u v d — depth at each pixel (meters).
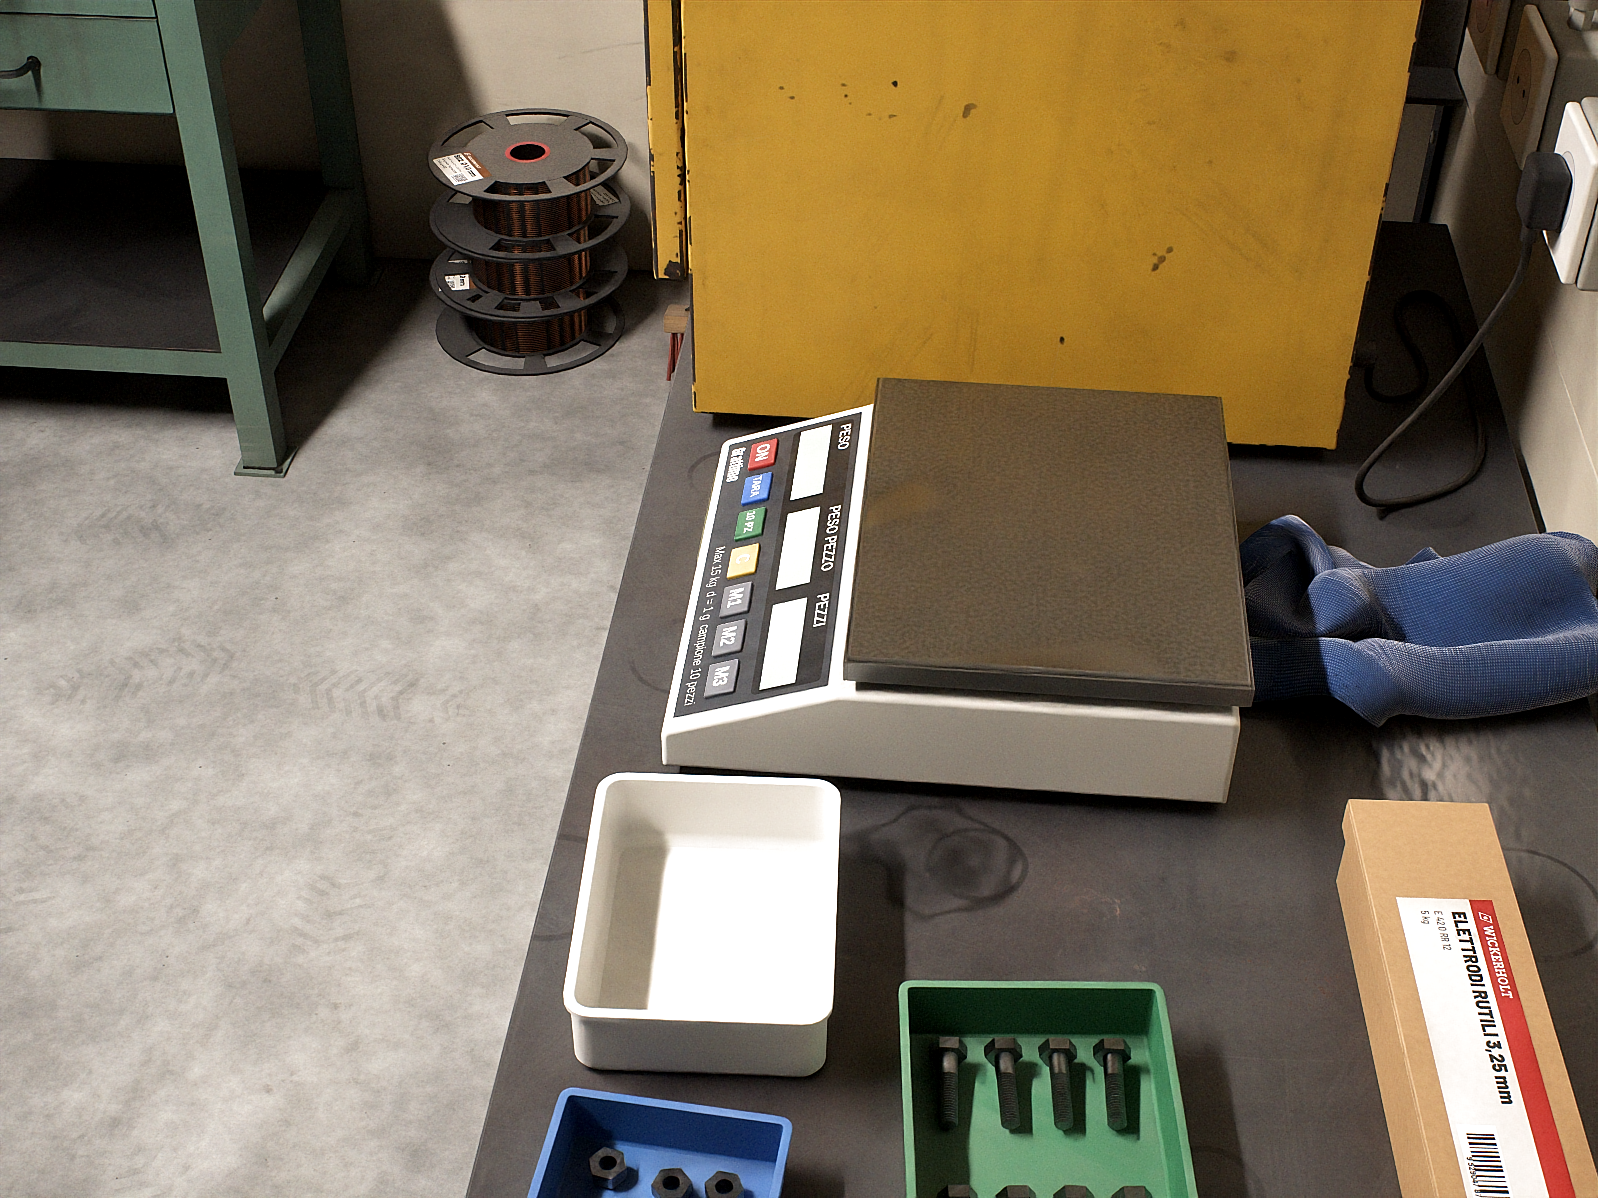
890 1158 1.047
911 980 1.084
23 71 2.638
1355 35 1.302
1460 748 1.279
